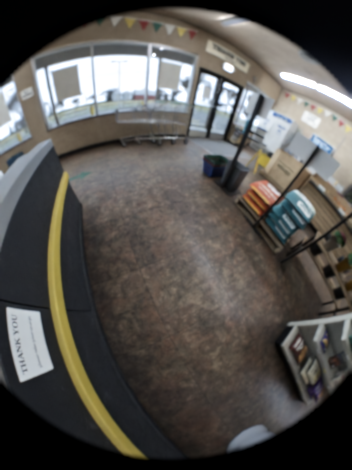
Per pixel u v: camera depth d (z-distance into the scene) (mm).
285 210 1121
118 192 1521
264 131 969
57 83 823
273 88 2025
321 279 1134
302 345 526
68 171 1754
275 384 464
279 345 667
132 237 1193
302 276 1144
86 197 1422
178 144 2768
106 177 1688
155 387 523
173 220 1366
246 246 1297
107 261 1029
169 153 2354
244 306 935
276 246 1359
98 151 2243
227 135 3640
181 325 825
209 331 810
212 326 833
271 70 1271
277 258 1257
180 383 557
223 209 1574
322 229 1488
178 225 1337
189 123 2872
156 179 1754
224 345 744
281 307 926
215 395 487
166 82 1757
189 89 2027
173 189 1663
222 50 1042
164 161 2111
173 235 1262
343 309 515
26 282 246
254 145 4062
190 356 691
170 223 1339
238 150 1302
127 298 890
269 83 1861
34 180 390
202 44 923
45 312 278
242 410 358
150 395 477
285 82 1474
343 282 529
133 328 771
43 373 119
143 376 567
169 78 1682
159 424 309
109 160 2002
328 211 1299
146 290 947
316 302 934
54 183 615
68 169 1793
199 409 410
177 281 1018
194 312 890
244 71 1566
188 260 1134
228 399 452
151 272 1034
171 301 923
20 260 248
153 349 701
